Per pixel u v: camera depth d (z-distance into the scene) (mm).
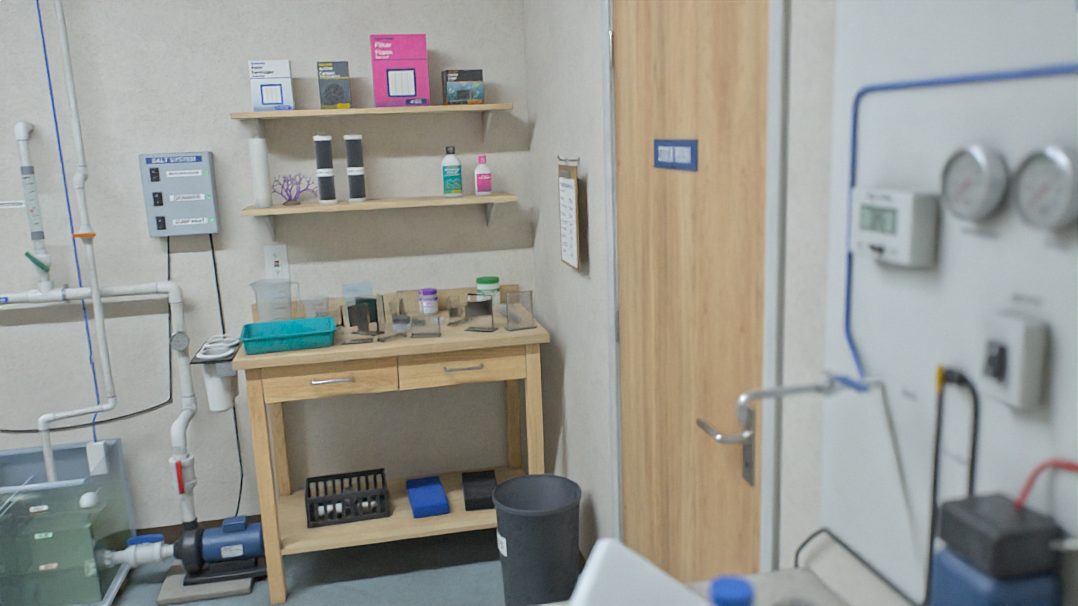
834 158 1181
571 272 2838
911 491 1068
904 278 1048
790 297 1366
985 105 889
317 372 2827
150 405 3274
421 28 3211
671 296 1914
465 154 3336
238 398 3338
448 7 3216
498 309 3238
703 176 1680
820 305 1276
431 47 3232
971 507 855
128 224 3132
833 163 1185
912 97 1005
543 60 3000
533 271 3485
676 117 1797
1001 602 808
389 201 3131
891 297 1077
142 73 3044
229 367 2773
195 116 3108
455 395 3519
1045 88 810
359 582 3077
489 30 3263
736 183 1534
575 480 3030
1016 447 885
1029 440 866
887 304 1086
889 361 1092
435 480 3339
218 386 2812
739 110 1498
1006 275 879
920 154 999
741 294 1550
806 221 1297
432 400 3503
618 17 2131
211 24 3060
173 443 2987
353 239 3311
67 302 3080
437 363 2906
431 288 3333
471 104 3139
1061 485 830
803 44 1265
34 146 3018
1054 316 821
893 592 1148
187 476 3008
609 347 2398
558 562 2668
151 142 3094
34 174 3036
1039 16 810
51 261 3103
